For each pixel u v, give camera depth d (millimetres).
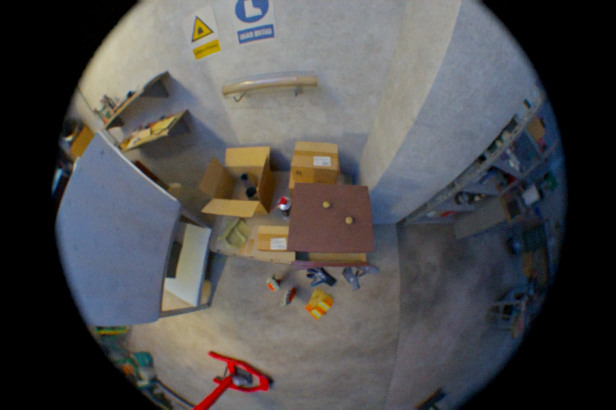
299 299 1212
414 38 274
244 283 1265
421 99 369
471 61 155
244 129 966
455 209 1057
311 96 744
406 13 228
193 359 711
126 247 373
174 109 704
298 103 790
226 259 1371
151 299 452
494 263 1094
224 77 595
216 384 581
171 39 271
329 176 922
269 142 1089
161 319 879
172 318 933
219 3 208
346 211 661
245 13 295
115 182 322
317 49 495
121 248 338
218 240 997
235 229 1075
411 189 882
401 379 633
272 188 1208
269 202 1139
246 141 1075
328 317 1123
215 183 981
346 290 1246
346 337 1011
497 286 885
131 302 294
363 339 985
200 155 1201
